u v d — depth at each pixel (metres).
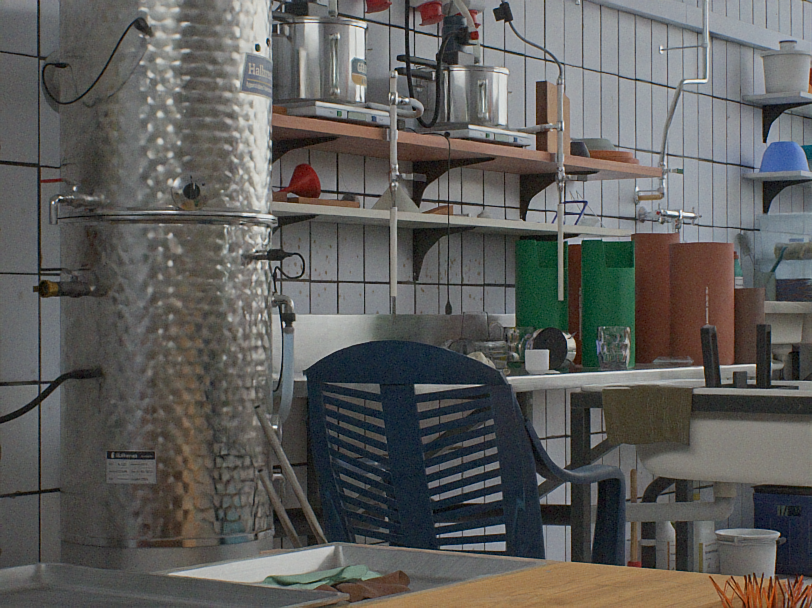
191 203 3.860
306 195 4.719
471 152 5.118
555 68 6.103
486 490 3.544
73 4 3.940
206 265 3.881
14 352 4.142
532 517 3.554
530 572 2.664
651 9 6.534
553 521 5.088
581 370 5.065
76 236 3.928
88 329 3.900
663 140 6.489
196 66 3.874
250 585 2.214
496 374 3.463
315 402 3.661
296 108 4.582
